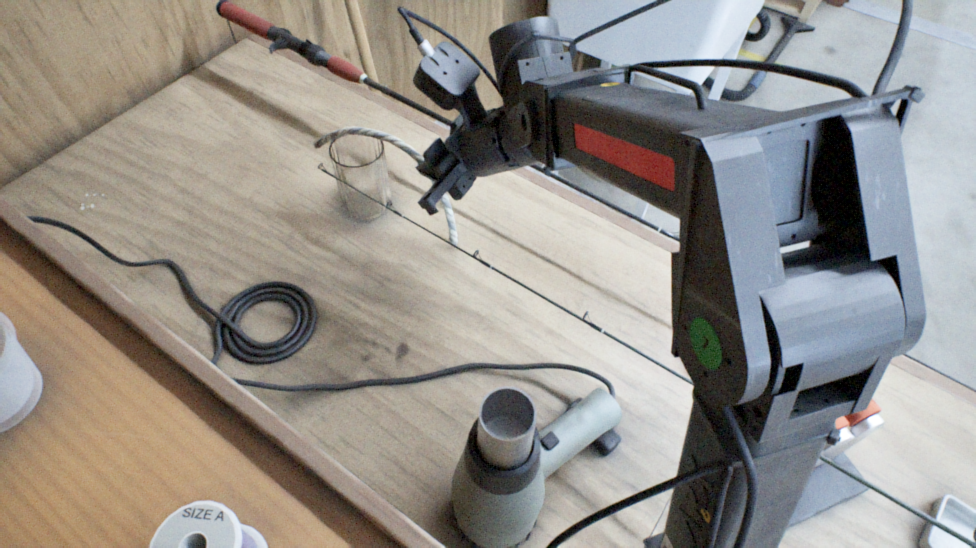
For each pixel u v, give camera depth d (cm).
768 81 240.6
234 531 18.1
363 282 72.4
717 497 29.3
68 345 25.4
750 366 23.5
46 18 76.8
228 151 85.3
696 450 32.8
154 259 74.1
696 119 28.0
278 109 90.7
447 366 66.0
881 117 24.1
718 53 152.3
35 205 79.0
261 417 22.6
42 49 78.1
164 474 22.3
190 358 24.0
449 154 58.5
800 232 26.5
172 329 68.3
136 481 22.1
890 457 60.6
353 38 125.2
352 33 124.2
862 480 45.7
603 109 34.7
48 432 23.2
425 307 70.4
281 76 95.3
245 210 78.9
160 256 74.3
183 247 75.2
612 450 59.9
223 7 87.3
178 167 83.3
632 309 70.5
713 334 25.3
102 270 73.0
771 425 25.8
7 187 80.8
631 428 62.0
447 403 63.4
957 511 57.2
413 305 70.5
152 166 83.4
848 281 24.5
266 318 69.3
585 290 72.0
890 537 56.1
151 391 24.2
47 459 22.6
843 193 27.3
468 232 77.1
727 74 194.5
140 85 91.6
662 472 59.4
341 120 89.4
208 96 92.3
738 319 23.3
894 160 24.2
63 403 23.9
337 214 78.6
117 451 22.8
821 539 56.0
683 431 61.9
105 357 25.1
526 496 43.5
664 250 75.7
